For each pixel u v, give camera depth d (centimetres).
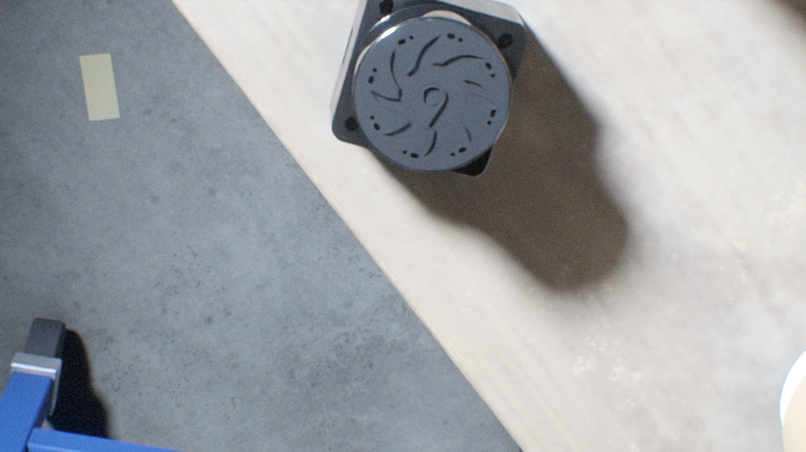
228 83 126.9
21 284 131.4
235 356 134.0
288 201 130.1
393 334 133.9
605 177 40.2
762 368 41.9
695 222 40.6
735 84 39.6
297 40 38.8
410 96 35.9
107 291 131.8
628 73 39.4
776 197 40.5
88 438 115.9
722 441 42.5
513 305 41.1
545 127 39.7
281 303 132.7
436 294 40.9
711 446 42.5
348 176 39.9
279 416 135.8
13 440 113.1
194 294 132.2
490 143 36.3
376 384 135.2
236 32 38.7
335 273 132.1
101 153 128.3
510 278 40.9
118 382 134.3
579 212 40.4
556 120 39.7
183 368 134.1
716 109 39.7
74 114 127.2
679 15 39.0
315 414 135.9
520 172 40.0
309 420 136.0
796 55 39.4
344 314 133.2
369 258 131.8
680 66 39.4
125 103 127.1
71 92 126.7
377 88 35.8
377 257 40.6
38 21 124.9
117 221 130.0
